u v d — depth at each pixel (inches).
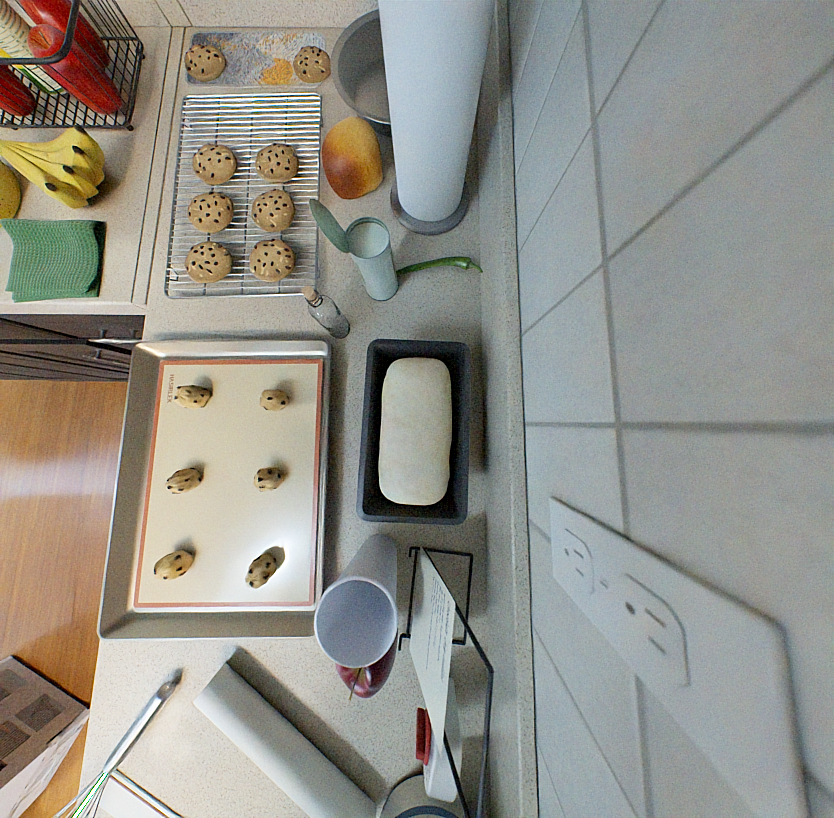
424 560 11.44
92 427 48.89
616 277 4.82
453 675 11.72
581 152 5.92
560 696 6.61
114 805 11.07
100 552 46.26
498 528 10.28
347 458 12.86
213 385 13.10
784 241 2.58
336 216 14.43
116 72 15.56
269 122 15.14
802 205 2.46
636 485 4.33
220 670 11.13
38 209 14.49
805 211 2.44
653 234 4.05
